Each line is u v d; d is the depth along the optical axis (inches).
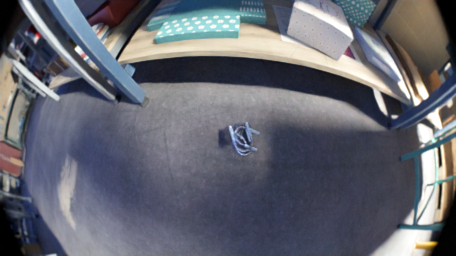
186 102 17.33
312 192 12.56
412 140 11.39
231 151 14.89
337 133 14.67
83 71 10.22
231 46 10.88
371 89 16.89
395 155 11.73
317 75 18.01
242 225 12.02
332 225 10.62
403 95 8.47
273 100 16.78
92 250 8.95
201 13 12.06
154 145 15.53
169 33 11.10
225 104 16.91
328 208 11.55
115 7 13.55
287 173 13.64
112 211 12.31
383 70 9.64
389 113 14.78
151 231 11.75
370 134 13.99
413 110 7.07
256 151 14.73
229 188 13.52
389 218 7.89
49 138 17.37
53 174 13.43
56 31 4.20
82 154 15.35
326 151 14.03
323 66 10.07
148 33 13.05
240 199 13.05
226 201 13.05
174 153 15.09
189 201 13.16
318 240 10.24
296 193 12.76
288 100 16.69
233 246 11.17
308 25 9.21
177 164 14.64
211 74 18.68
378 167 11.94
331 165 13.36
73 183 13.26
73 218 10.59
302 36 10.53
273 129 15.48
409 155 8.34
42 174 12.85
